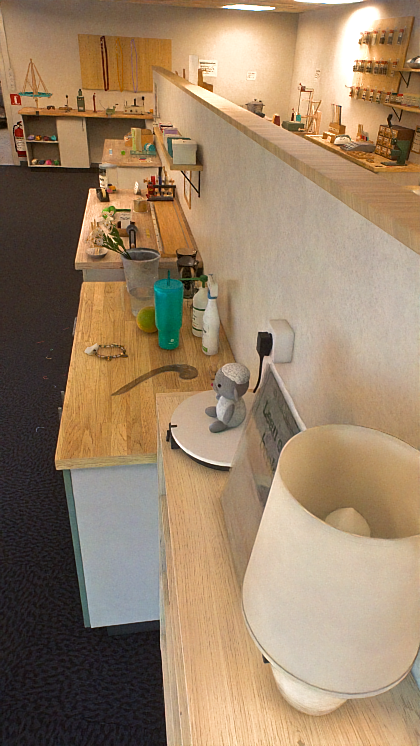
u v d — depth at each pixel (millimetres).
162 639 1714
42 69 7969
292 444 544
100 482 1401
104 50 7930
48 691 1651
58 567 2034
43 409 2907
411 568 448
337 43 6711
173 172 3761
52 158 8539
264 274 1355
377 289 741
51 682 1674
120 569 1603
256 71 8402
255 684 674
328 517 532
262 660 700
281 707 652
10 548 2102
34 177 7909
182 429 1050
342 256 857
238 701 656
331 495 632
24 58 7866
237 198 1644
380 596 454
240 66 8331
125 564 1594
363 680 503
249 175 1473
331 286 909
